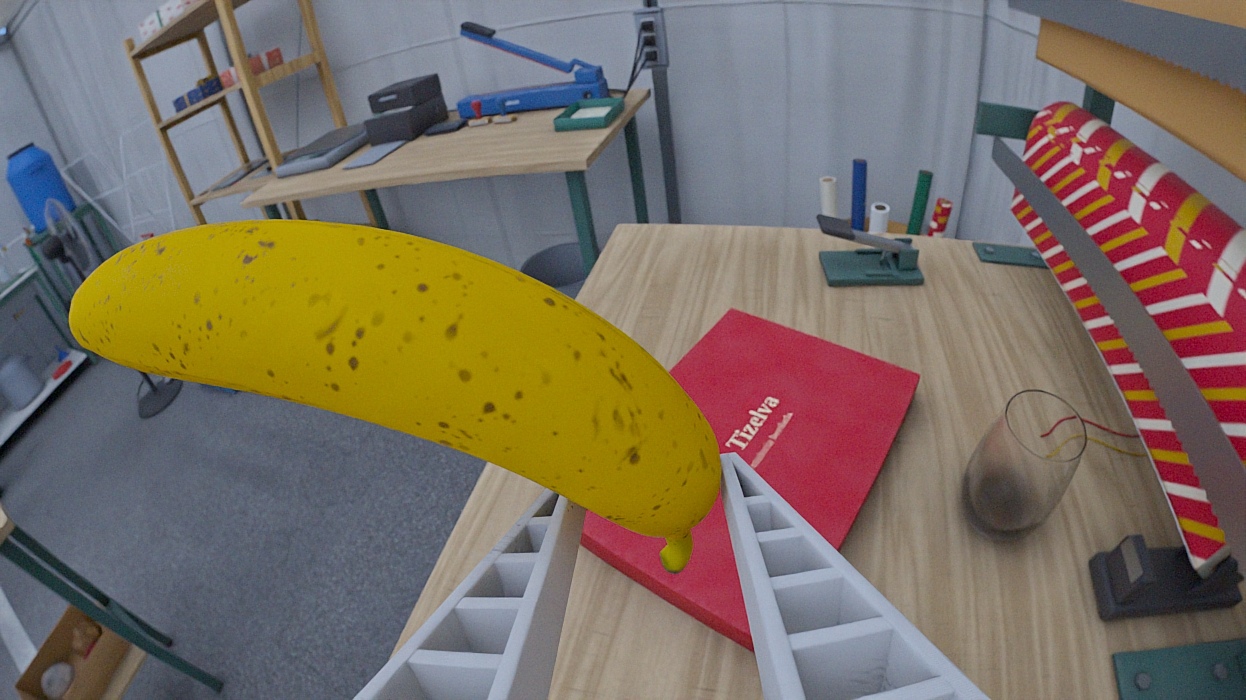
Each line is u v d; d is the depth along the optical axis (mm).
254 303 70
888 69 1249
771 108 1428
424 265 79
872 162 1441
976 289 586
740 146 1532
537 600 77
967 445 415
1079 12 292
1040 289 566
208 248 72
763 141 1502
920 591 325
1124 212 309
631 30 1382
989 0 1026
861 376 462
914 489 394
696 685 305
